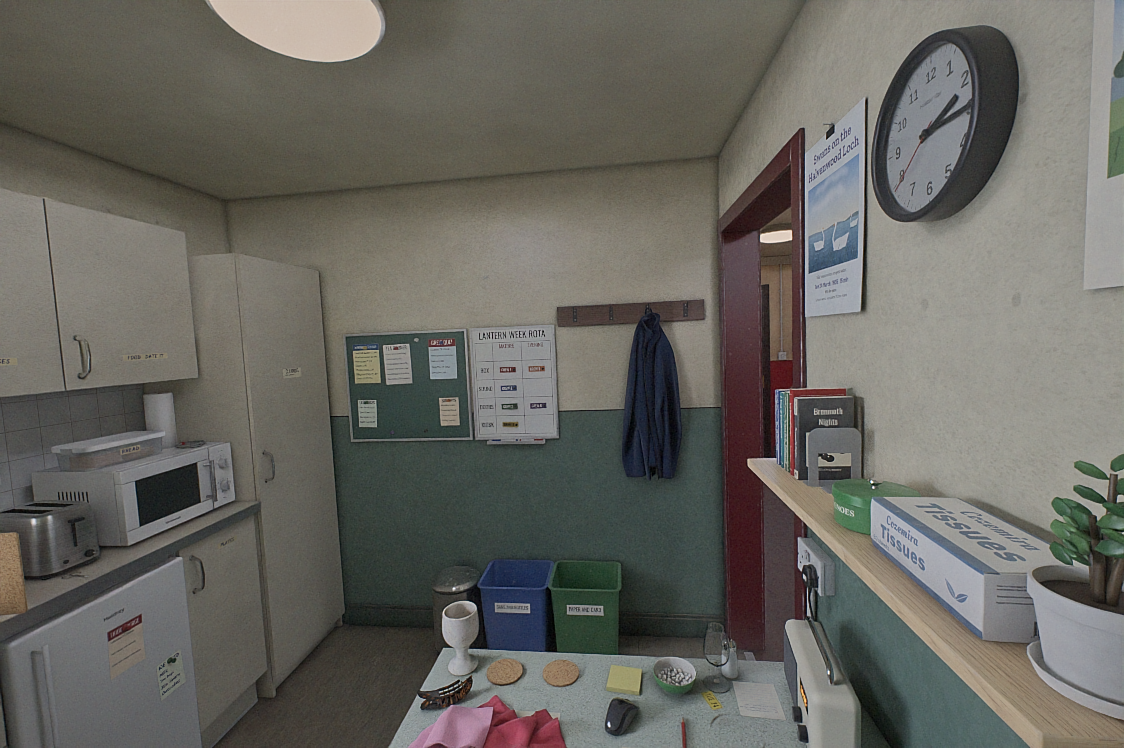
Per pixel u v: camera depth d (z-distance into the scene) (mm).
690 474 2392
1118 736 366
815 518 806
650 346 2279
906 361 841
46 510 1474
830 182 1094
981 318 665
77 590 1368
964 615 504
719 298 2269
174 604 1655
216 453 1975
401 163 2177
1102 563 402
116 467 1659
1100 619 378
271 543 2139
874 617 979
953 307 719
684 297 2332
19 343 1440
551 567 2422
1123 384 481
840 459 996
